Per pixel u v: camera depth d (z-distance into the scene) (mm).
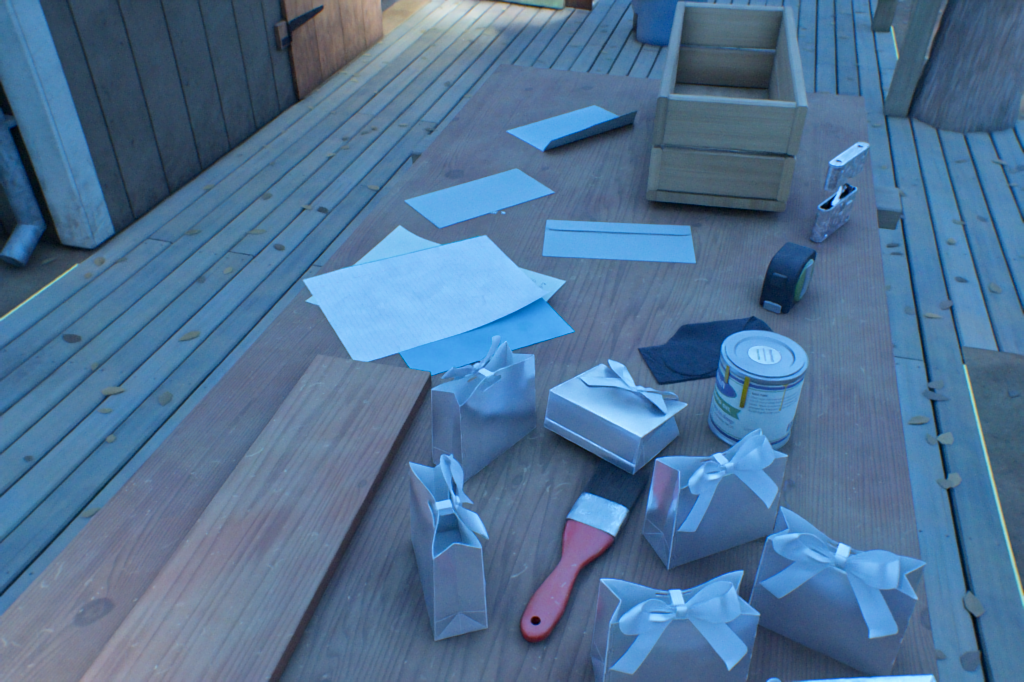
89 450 2045
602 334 1100
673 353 1061
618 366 977
